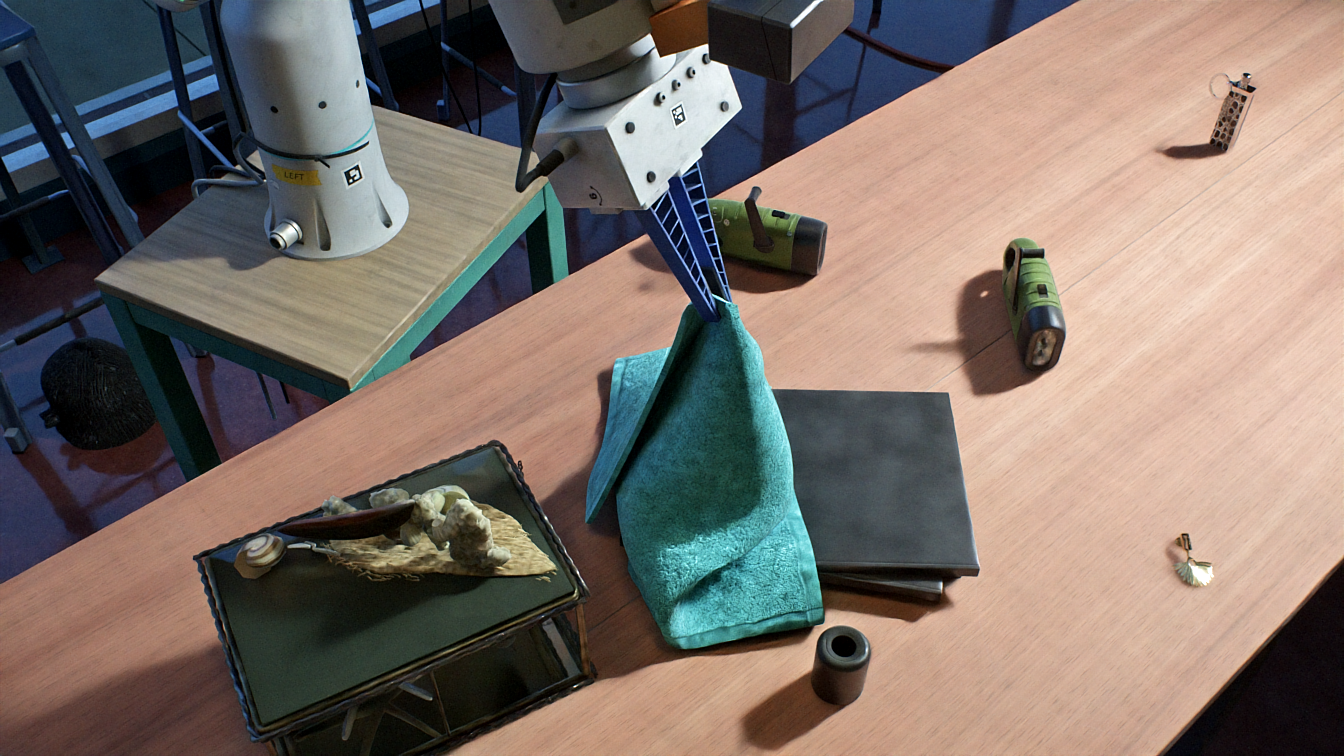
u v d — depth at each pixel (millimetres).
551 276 1502
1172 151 1213
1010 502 900
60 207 2820
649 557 799
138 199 2943
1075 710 778
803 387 987
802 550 826
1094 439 942
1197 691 786
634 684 797
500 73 3342
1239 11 1411
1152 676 794
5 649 822
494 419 967
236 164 3056
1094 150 1216
